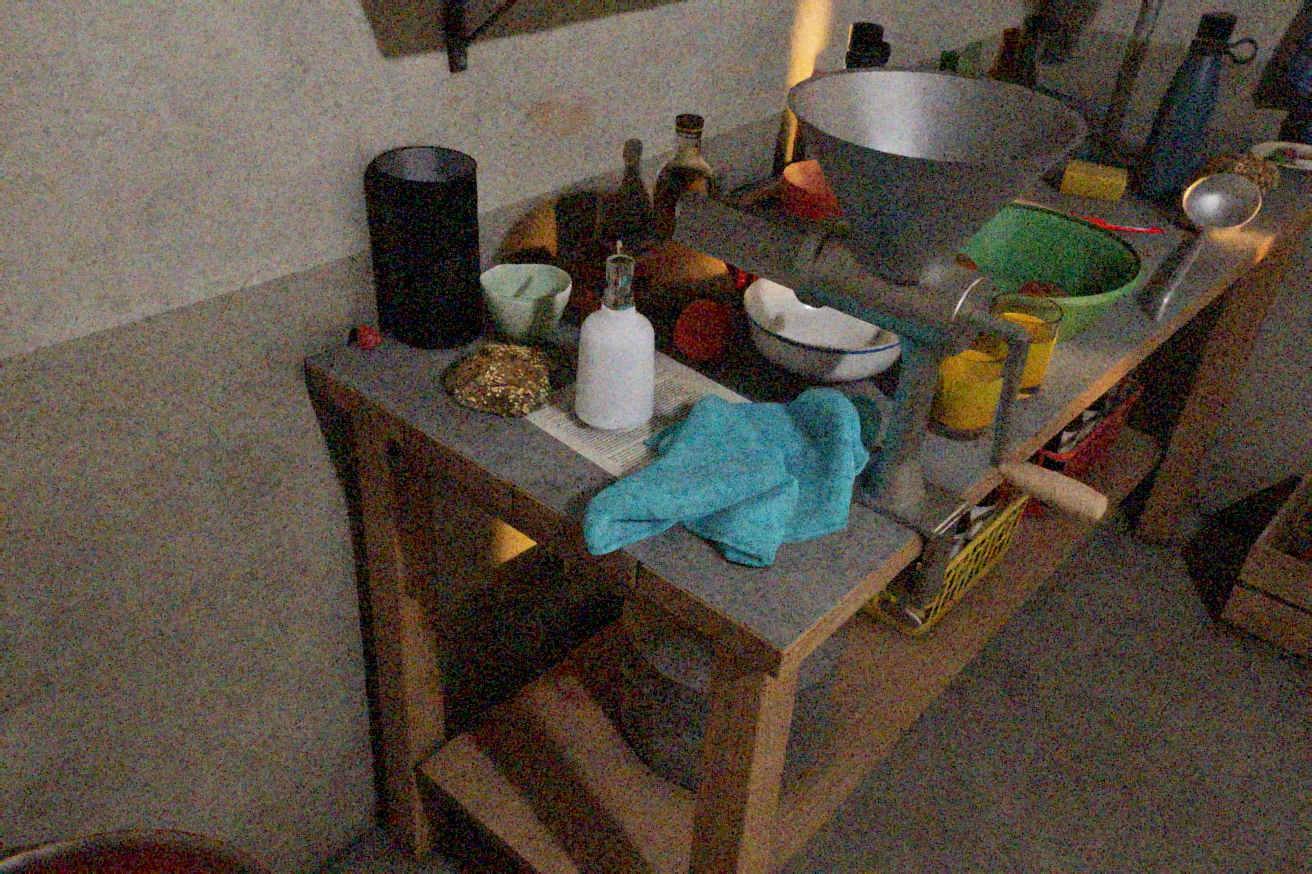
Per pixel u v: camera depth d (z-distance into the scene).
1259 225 1.747
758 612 0.949
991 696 2.009
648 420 1.183
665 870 1.439
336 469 1.341
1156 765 1.918
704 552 1.009
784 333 1.337
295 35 1.083
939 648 1.805
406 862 1.656
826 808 1.534
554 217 1.452
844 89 0.995
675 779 1.538
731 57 1.604
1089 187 1.799
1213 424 2.241
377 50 1.155
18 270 0.984
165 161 1.038
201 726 1.353
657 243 1.391
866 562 1.015
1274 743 1.985
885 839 1.746
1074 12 2.295
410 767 1.547
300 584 1.375
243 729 1.407
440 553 1.553
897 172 0.848
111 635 1.204
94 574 1.158
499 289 1.291
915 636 1.824
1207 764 1.931
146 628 1.233
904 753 1.885
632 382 1.117
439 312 1.233
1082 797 1.848
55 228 0.992
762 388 1.255
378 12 1.140
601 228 1.533
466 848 1.679
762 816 1.126
